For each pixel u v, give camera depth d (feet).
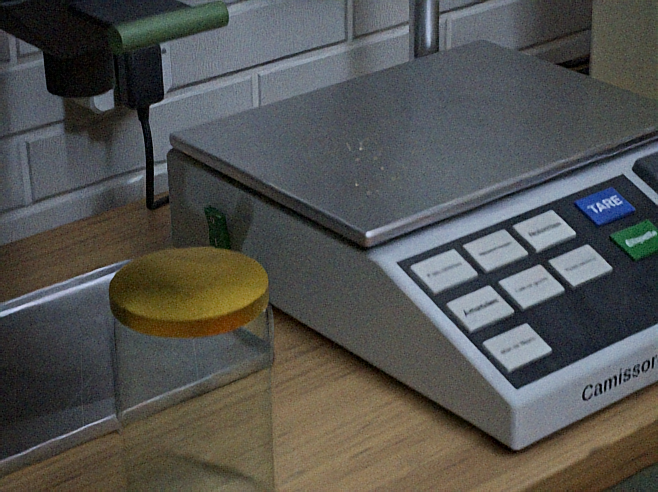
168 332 3.119
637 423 3.759
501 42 5.684
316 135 4.320
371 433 3.739
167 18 3.371
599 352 3.736
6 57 4.465
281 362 4.032
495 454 3.655
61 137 4.665
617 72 5.258
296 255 4.067
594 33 5.290
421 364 3.787
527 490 3.553
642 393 3.875
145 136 4.592
